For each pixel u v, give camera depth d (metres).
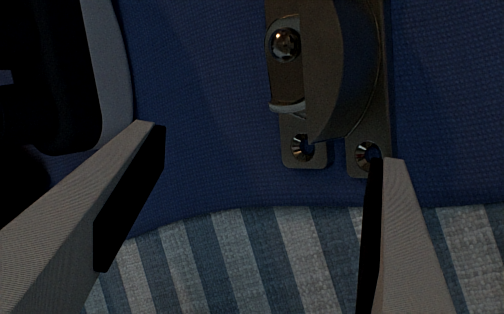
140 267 0.264
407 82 0.192
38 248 0.096
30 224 0.101
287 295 0.226
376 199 0.121
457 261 0.191
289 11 0.203
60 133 0.234
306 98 0.187
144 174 0.126
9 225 0.101
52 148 0.238
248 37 0.222
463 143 0.184
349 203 0.207
